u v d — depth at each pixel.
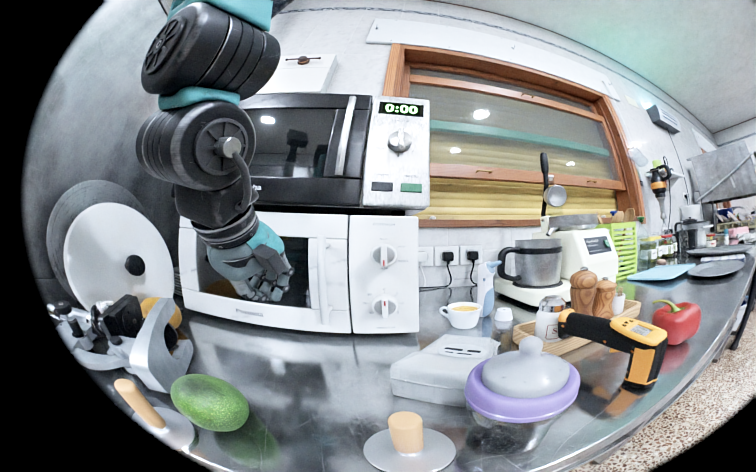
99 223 0.107
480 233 0.835
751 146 1.585
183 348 0.116
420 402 0.146
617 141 1.218
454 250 0.791
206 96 0.085
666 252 0.762
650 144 1.317
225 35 0.064
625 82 1.520
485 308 0.417
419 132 0.401
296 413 0.097
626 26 1.090
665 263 0.613
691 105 1.961
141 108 0.220
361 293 0.324
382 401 0.144
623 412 0.066
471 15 1.234
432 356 0.196
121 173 0.207
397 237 0.357
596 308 0.308
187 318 0.220
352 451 0.058
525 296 0.468
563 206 1.145
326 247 0.310
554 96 1.313
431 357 0.193
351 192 0.349
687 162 1.518
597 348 0.215
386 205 0.359
